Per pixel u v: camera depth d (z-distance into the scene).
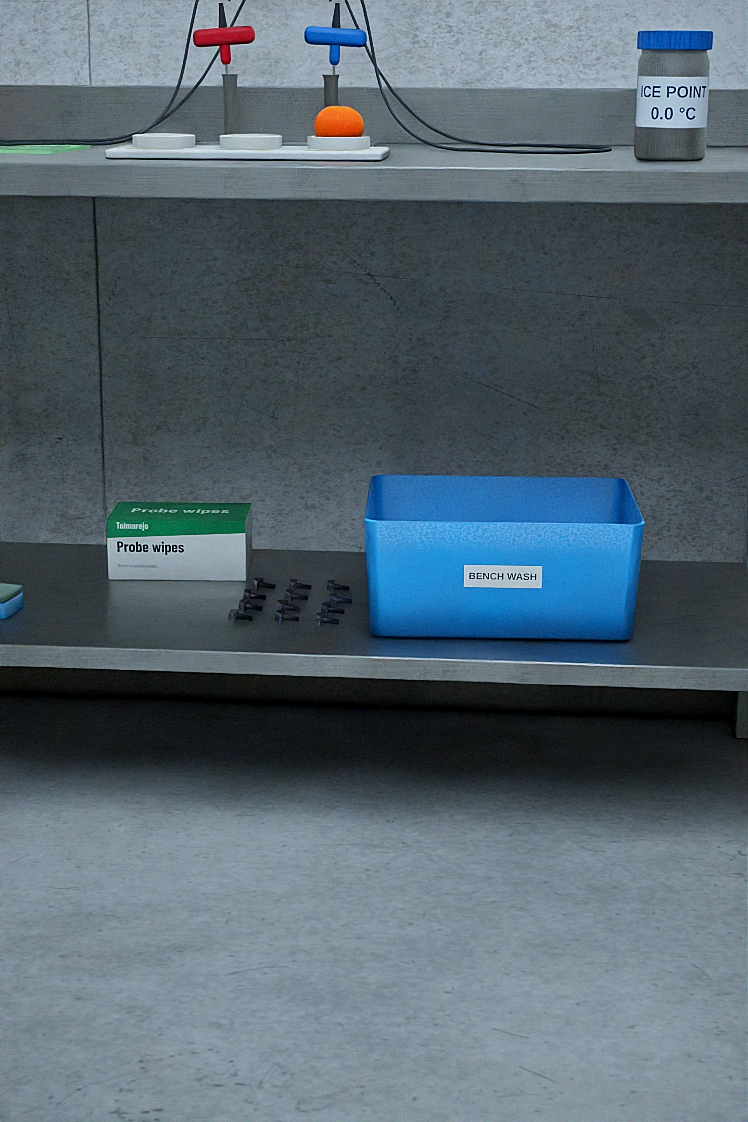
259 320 2.809
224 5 2.690
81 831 2.443
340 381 2.823
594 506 2.589
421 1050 1.909
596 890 2.276
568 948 2.128
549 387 2.795
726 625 2.446
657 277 2.736
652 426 2.796
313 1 2.677
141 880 2.298
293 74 2.707
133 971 2.070
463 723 2.843
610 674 2.290
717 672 2.277
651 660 2.303
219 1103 1.811
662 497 2.824
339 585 2.592
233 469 2.876
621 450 2.811
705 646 2.358
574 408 2.800
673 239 2.719
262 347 2.820
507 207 2.729
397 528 2.336
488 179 2.114
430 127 2.621
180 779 2.619
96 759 2.692
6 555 2.772
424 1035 1.938
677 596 2.576
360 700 2.907
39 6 2.715
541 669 2.297
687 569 2.712
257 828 2.454
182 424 2.864
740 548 2.834
